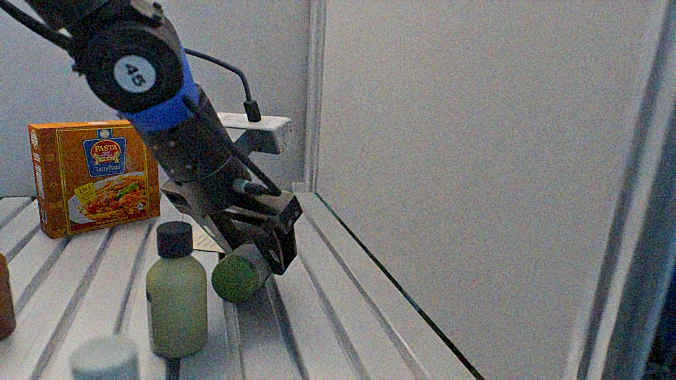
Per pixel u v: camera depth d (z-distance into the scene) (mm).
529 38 263
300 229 580
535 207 261
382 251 485
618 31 207
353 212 575
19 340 323
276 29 680
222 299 398
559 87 242
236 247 435
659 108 170
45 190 483
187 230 304
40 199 501
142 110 288
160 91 285
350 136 579
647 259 188
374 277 458
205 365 309
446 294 359
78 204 511
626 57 204
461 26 330
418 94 397
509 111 281
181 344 312
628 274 184
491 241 302
